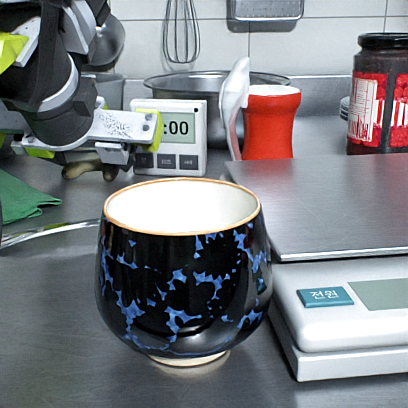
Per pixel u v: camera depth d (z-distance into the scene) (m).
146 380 0.260
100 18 0.450
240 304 0.243
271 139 0.499
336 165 0.440
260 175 0.418
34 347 0.286
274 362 0.271
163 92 0.626
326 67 0.820
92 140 0.470
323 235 0.312
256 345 0.285
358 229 0.319
